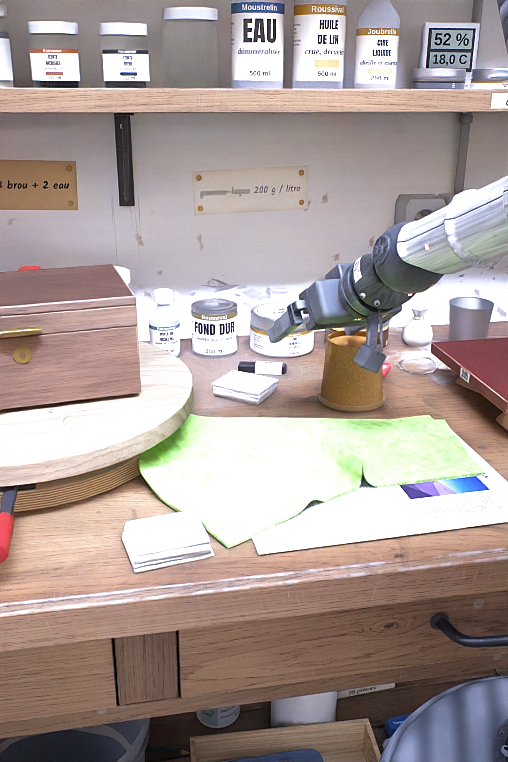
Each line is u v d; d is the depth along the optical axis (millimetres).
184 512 738
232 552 710
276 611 680
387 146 1249
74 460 745
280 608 679
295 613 684
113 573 679
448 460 867
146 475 811
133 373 857
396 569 689
